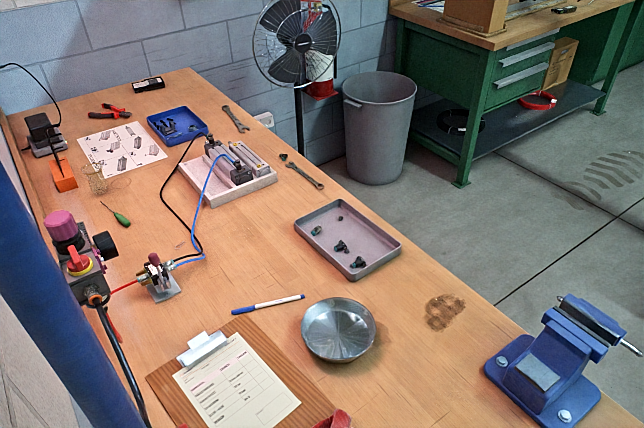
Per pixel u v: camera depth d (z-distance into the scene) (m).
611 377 1.832
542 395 0.784
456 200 2.704
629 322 2.029
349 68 2.741
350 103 2.491
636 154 3.030
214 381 0.885
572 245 2.400
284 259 1.135
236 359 0.921
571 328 0.815
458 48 2.491
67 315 0.177
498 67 2.402
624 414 0.824
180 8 2.011
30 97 1.851
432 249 2.399
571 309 0.852
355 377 0.890
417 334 0.961
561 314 0.839
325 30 2.012
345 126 2.716
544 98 3.293
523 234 2.471
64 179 1.345
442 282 1.068
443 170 2.938
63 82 1.893
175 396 0.864
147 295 1.056
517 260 2.327
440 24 2.419
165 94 1.849
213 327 0.985
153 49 2.033
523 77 2.527
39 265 0.160
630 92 3.710
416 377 0.887
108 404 0.213
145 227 1.236
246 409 0.841
